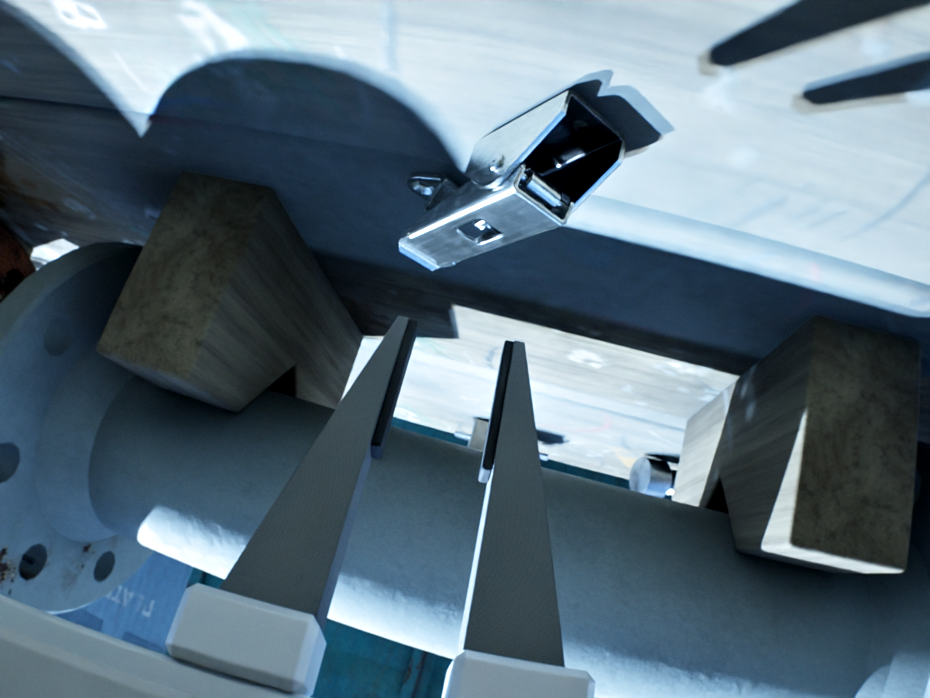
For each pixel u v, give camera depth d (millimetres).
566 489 241
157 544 246
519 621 95
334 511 103
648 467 455
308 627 88
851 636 199
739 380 273
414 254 191
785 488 190
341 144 189
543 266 229
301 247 268
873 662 194
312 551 98
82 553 270
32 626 82
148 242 224
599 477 2794
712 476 276
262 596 91
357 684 2453
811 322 202
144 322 212
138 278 218
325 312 315
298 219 250
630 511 233
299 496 104
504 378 128
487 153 158
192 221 226
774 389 224
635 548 219
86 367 246
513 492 110
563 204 154
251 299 236
